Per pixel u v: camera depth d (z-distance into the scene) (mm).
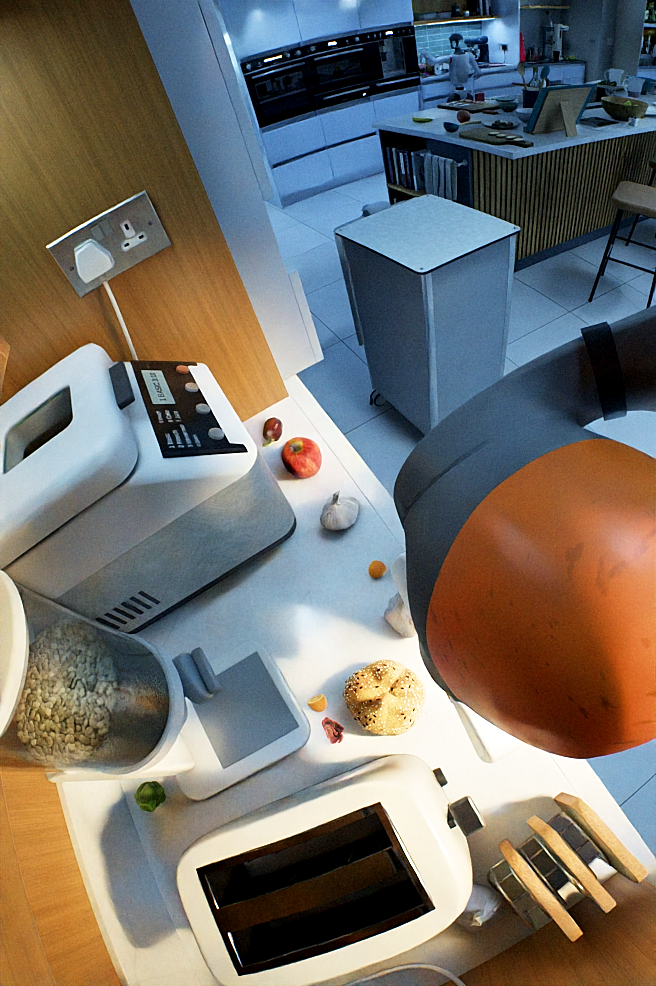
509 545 126
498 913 309
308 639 568
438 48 3323
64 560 421
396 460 1801
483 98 2076
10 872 60
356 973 317
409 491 186
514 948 298
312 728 500
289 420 792
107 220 435
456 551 144
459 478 161
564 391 164
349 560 620
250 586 628
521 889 341
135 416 464
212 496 486
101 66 306
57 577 431
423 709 478
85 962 246
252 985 213
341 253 1450
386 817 281
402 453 1814
